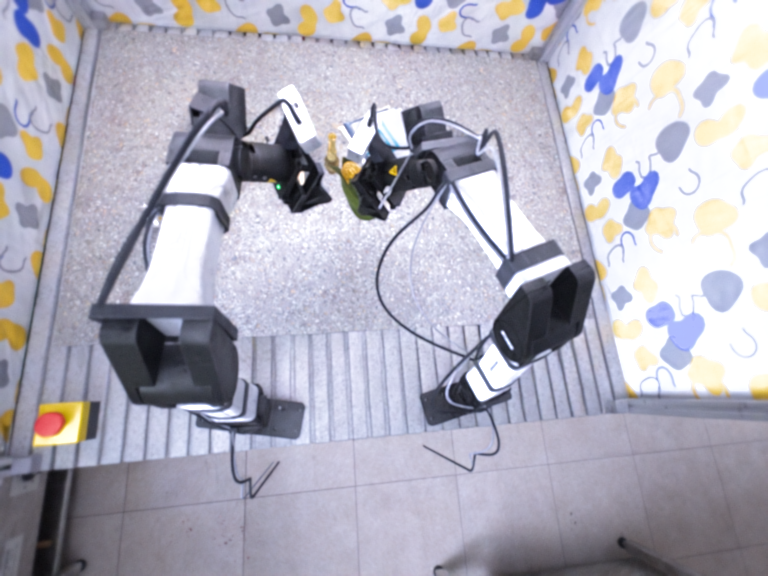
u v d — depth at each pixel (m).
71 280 0.745
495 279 0.887
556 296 0.444
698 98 0.678
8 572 0.960
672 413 0.719
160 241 0.357
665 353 0.762
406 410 0.777
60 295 0.737
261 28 0.976
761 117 0.582
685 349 0.719
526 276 0.406
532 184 0.980
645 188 0.795
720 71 0.639
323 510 1.423
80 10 0.870
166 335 0.372
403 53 1.038
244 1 0.907
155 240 0.792
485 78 1.058
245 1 0.907
